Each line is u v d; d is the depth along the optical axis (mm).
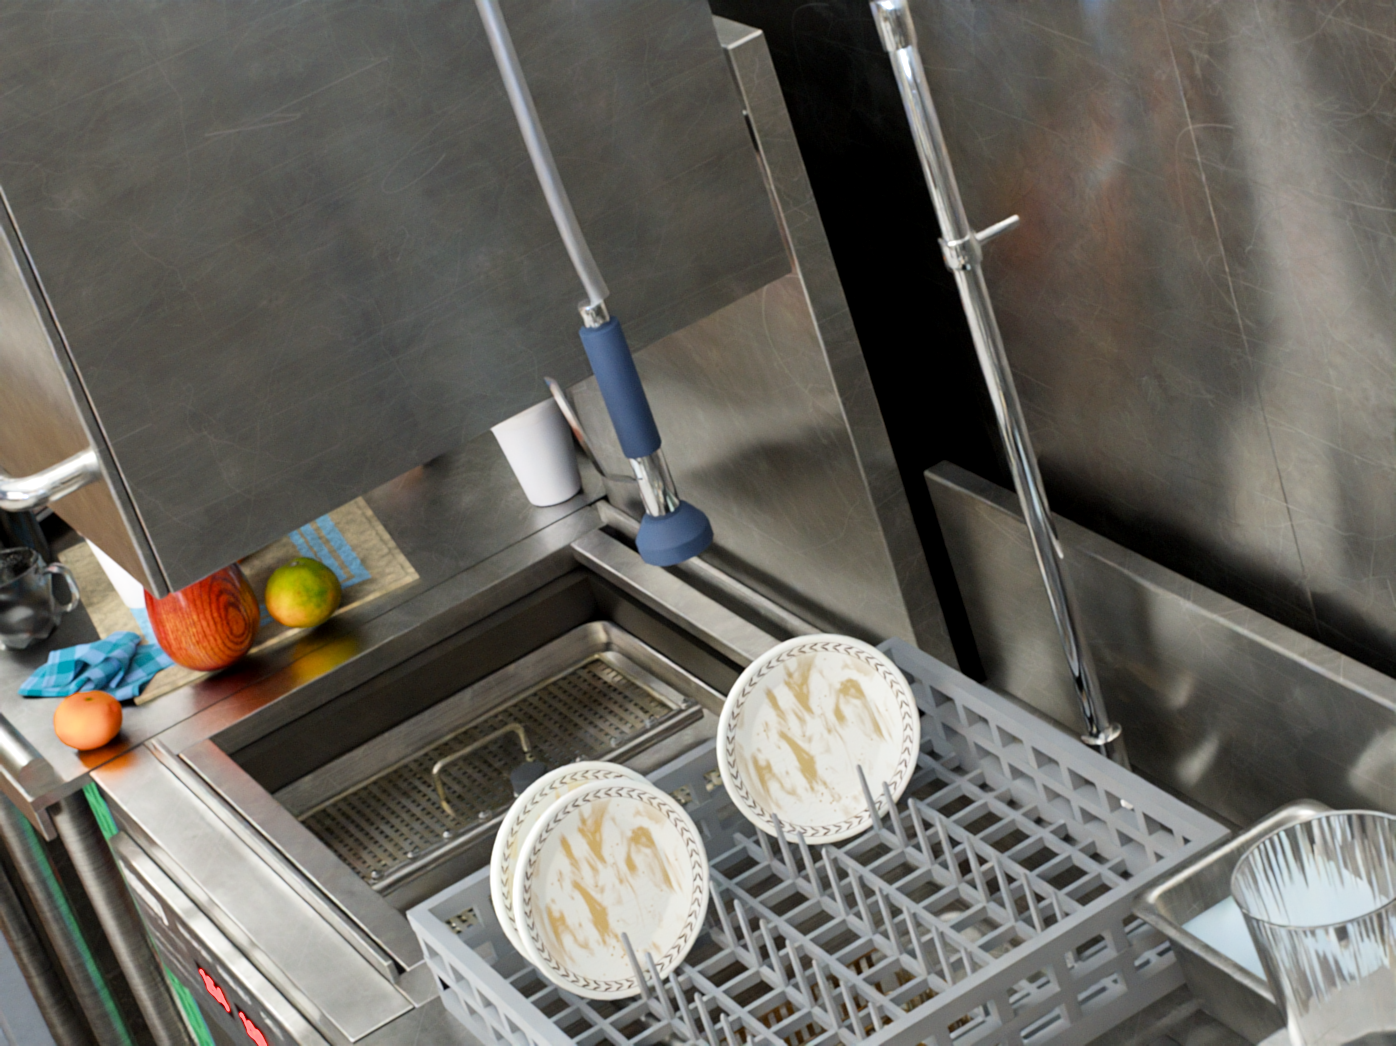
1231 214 2531
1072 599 2873
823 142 3084
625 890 2909
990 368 2771
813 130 3090
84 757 3617
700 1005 2772
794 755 3006
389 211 2817
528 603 3684
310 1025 3140
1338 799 2708
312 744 3602
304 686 3610
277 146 2756
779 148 2969
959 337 3032
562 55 2849
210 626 3634
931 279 3025
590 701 3634
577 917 2888
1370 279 2410
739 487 3393
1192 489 2789
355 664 3630
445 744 3669
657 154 2916
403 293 2844
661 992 2856
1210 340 2647
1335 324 2478
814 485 3219
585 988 2885
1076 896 2864
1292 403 2584
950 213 2708
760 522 3388
